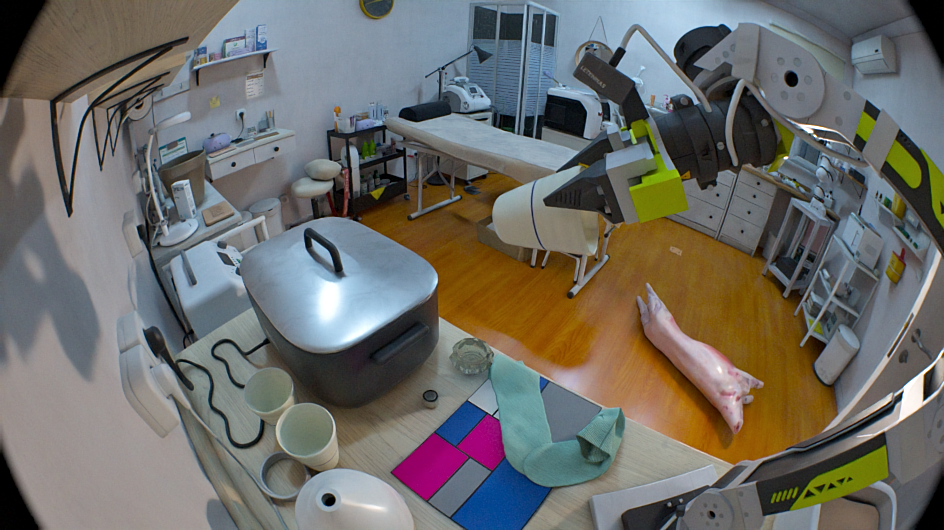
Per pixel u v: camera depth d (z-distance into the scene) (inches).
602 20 116.71
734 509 7.21
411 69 115.56
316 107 92.47
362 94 104.20
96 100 5.16
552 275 89.84
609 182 7.97
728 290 87.80
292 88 82.38
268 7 61.23
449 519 13.49
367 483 10.81
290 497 12.52
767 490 6.00
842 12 29.77
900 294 29.04
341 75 93.90
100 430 3.69
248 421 16.30
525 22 112.56
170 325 27.04
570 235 10.64
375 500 10.15
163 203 43.60
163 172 34.49
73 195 6.27
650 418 53.55
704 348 57.77
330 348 14.61
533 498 14.48
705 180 8.56
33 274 2.36
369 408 18.68
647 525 11.70
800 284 83.26
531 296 82.21
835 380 51.57
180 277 25.55
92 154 9.84
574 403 19.58
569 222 10.42
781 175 97.44
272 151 73.71
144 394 7.45
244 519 9.63
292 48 75.24
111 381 6.02
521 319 75.40
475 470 15.83
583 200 9.43
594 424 16.89
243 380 18.75
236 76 65.67
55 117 3.35
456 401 19.66
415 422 18.22
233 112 70.36
